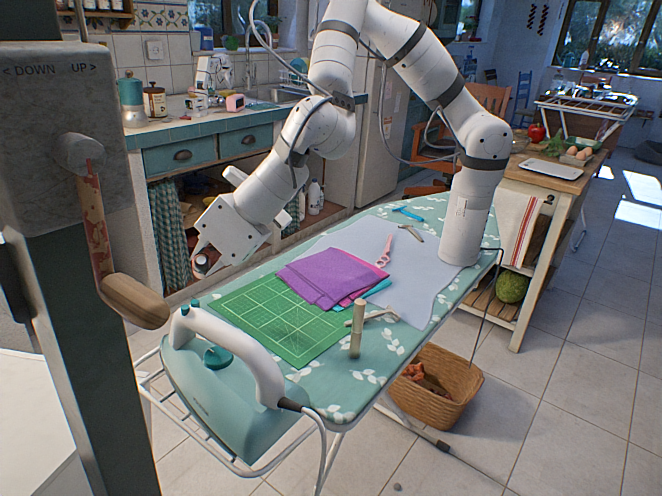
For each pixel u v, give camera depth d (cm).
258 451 52.8
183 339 61.9
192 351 61.0
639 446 165.9
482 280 234.8
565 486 149.3
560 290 261.8
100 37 205.0
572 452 161.5
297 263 90.8
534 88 631.4
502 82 654.2
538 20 598.1
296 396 56.5
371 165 333.1
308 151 65.3
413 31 76.3
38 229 29.8
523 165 179.1
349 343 73.5
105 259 32.2
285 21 309.7
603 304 251.3
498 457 157.7
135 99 173.3
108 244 32.1
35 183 28.7
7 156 26.9
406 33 76.3
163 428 159.2
